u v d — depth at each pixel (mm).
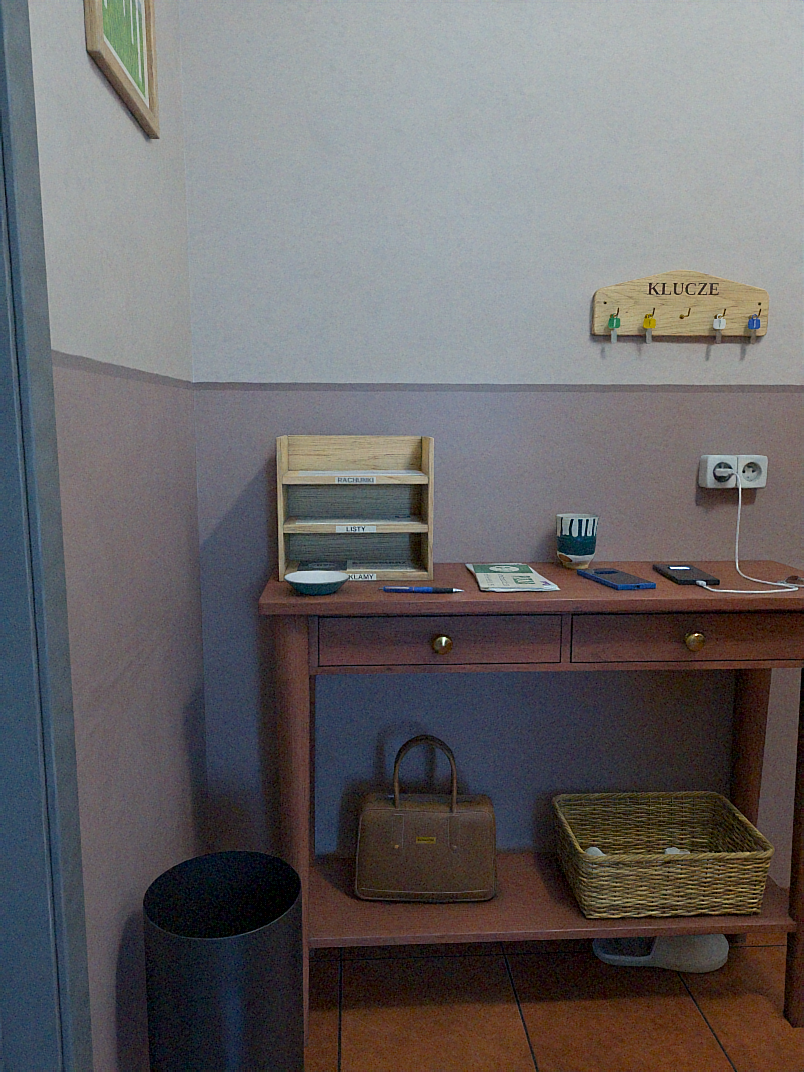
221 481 1583
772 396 1622
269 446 1578
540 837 1737
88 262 938
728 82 1526
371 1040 1450
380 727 1679
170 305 1364
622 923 1457
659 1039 1456
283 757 1343
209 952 964
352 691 1664
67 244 869
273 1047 1017
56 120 841
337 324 1551
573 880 1525
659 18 1502
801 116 1543
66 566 858
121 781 1058
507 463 1611
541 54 1499
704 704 1713
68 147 876
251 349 1549
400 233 1532
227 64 1471
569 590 1367
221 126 1486
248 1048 996
